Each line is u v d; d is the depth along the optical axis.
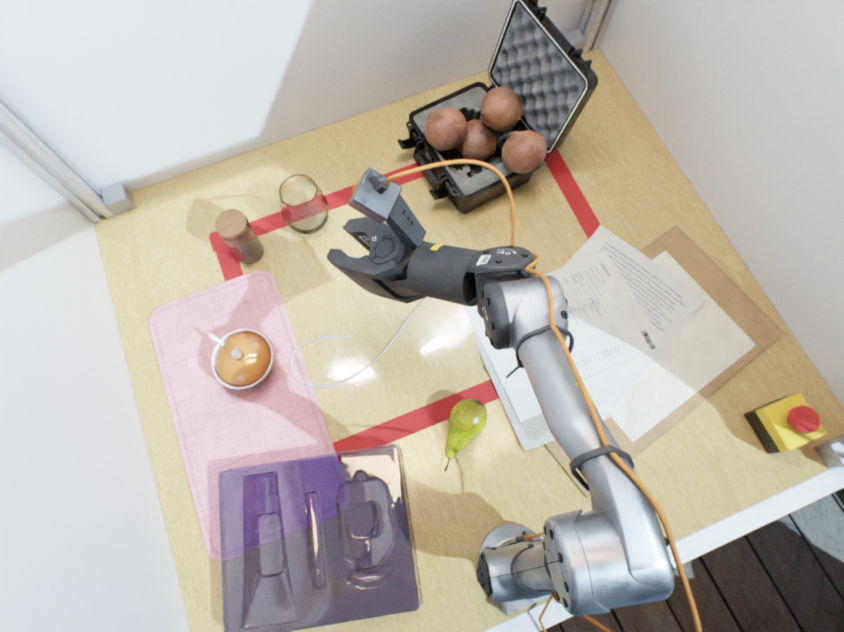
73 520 0.614
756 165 0.853
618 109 1.069
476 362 0.903
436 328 0.924
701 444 0.854
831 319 0.827
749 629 1.412
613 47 1.075
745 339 0.905
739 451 0.850
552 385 0.426
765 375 0.889
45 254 0.783
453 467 0.848
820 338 0.860
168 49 0.791
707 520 0.817
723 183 0.933
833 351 0.845
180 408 0.881
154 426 0.876
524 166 0.901
